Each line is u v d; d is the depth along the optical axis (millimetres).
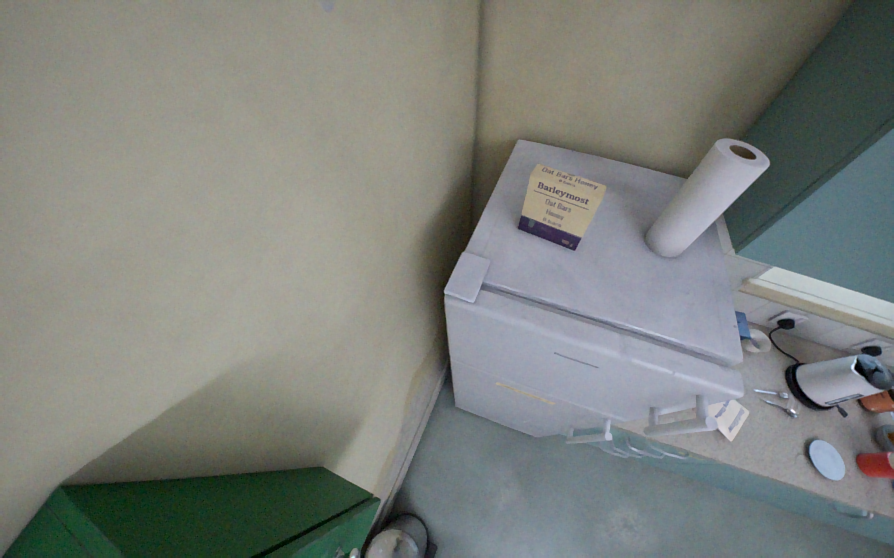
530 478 1498
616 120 675
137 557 141
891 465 679
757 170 351
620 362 448
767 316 961
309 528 283
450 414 1705
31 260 125
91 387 165
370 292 539
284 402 381
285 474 401
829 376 763
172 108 167
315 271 369
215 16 169
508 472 1519
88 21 117
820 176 374
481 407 1348
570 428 1000
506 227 590
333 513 346
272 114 238
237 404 299
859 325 826
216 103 191
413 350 957
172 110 167
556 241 557
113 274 164
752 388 881
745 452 774
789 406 839
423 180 609
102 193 147
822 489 700
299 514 299
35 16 100
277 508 288
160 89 157
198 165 195
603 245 559
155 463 220
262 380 329
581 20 537
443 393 1776
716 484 1233
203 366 247
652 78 571
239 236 248
